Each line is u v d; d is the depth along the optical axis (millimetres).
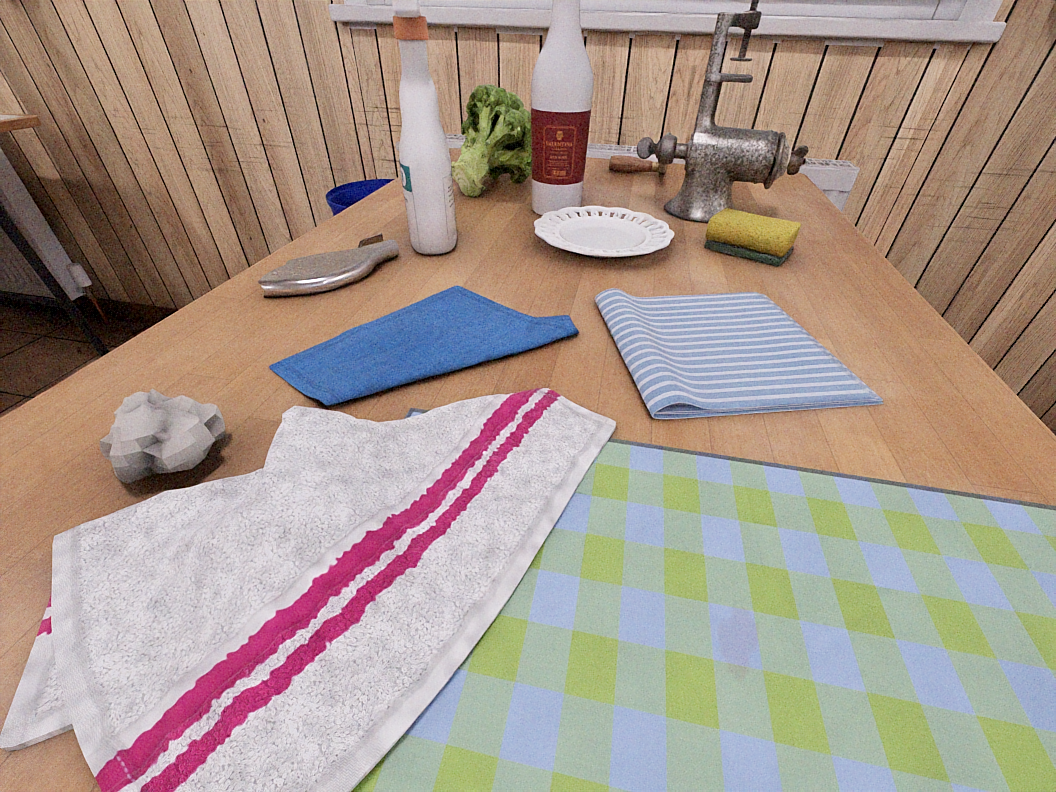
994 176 1023
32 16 1236
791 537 271
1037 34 881
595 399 367
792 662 218
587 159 989
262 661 198
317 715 189
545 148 639
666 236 595
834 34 917
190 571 229
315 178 1347
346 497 250
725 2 1012
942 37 888
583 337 438
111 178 1487
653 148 696
